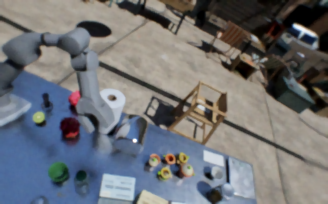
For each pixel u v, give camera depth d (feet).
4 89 2.346
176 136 3.614
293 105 14.162
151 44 12.007
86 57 1.681
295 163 9.560
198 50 14.516
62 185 2.221
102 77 8.051
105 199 2.049
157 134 3.457
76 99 2.947
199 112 6.369
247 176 3.542
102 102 1.979
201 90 10.627
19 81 2.978
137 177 2.746
